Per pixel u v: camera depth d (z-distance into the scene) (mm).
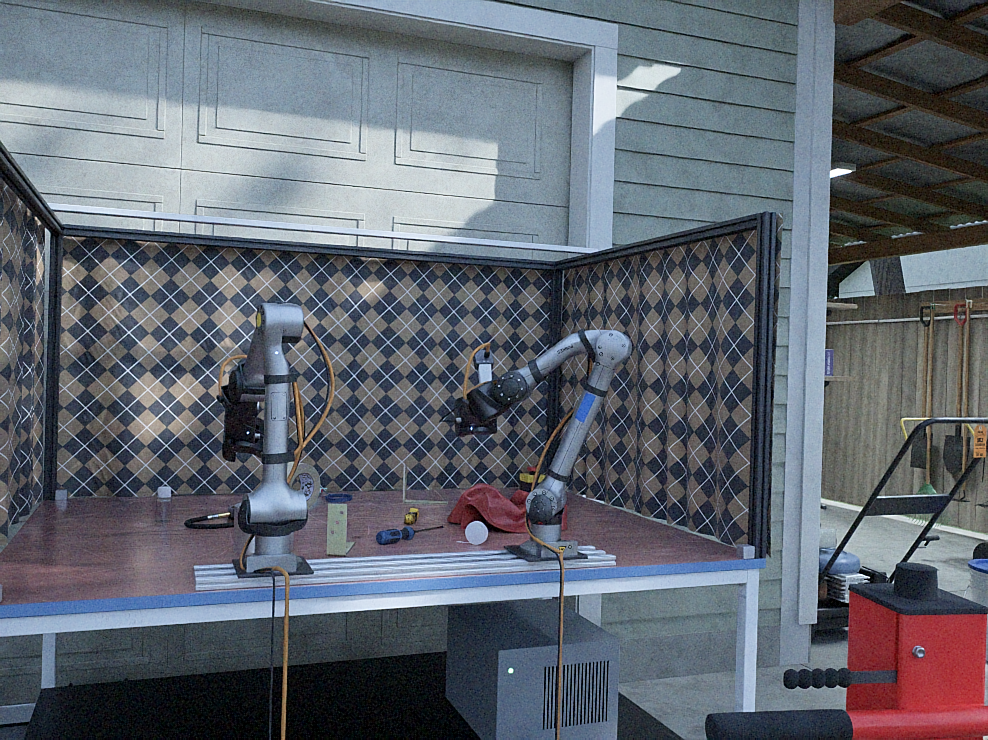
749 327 2061
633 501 2553
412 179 3103
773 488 3451
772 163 3431
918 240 7023
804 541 3486
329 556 1837
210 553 1832
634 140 3221
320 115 2986
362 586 1626
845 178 5907
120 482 2526
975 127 4708
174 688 2446
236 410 1791
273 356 1605
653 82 3245
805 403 3480
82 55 2731
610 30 3164
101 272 2510
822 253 3499
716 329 2180
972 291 6537
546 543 1767
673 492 2339
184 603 1516
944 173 5862
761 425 1938
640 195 3236
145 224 2803
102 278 2511
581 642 2156
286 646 1533
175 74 2829
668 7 3269
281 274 2691
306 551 1878
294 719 2259
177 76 2831
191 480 2625
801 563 3482
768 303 1946
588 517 2410
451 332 2899
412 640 3120
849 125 5152
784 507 3469
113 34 2761
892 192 6055
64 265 2484
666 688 3187
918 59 4285
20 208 2043
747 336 2064
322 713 2303
